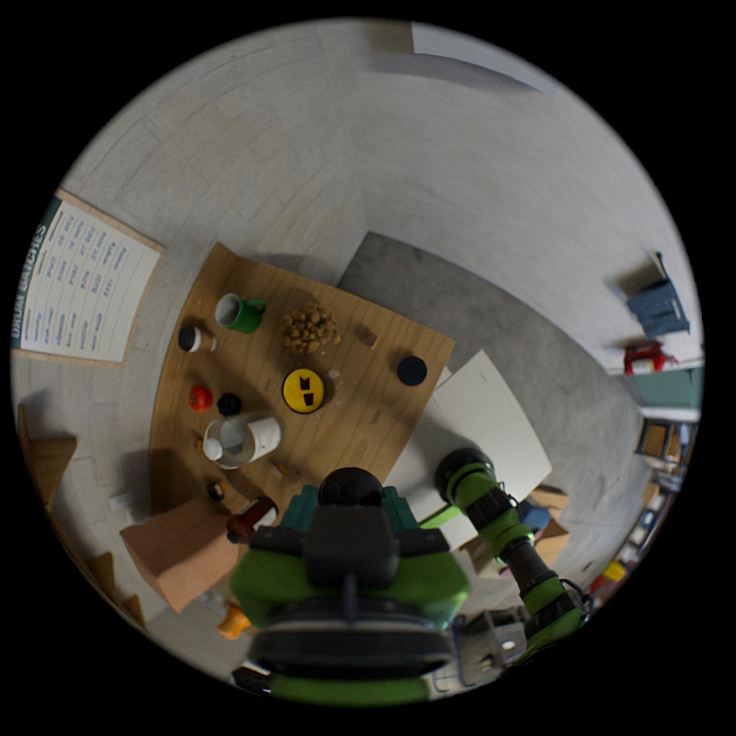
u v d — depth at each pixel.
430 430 0.566
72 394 0.176
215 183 0.347
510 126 0.270
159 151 0.150
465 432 0.551
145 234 0.260
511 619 0.805
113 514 0.266
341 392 0.476
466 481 0.425
